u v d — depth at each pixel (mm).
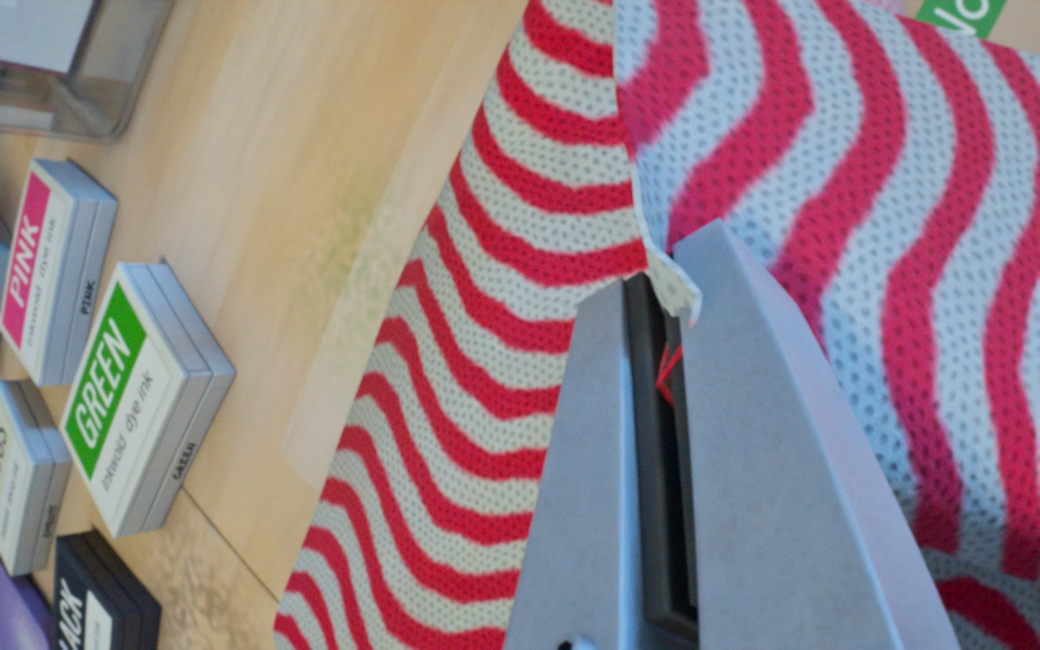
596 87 137
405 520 166
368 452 178
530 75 138
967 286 80
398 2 189
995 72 92
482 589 153
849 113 86
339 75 200
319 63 204
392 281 190
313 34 206
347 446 187
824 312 75
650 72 78
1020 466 75
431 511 162
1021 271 81
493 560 153
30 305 266
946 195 84
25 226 270
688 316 62
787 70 86
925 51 92
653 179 70
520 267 151
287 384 210
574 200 146
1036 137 89
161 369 212
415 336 170
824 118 85
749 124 82
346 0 199
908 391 74
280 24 214
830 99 86
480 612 152
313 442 205
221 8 230
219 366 219
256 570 221
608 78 136
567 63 135
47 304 257
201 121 234
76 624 256
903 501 75
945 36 93
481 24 176
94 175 274
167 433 218
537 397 151
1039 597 104
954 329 77
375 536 171
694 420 55
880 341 75
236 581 226
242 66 223
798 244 77
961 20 119
